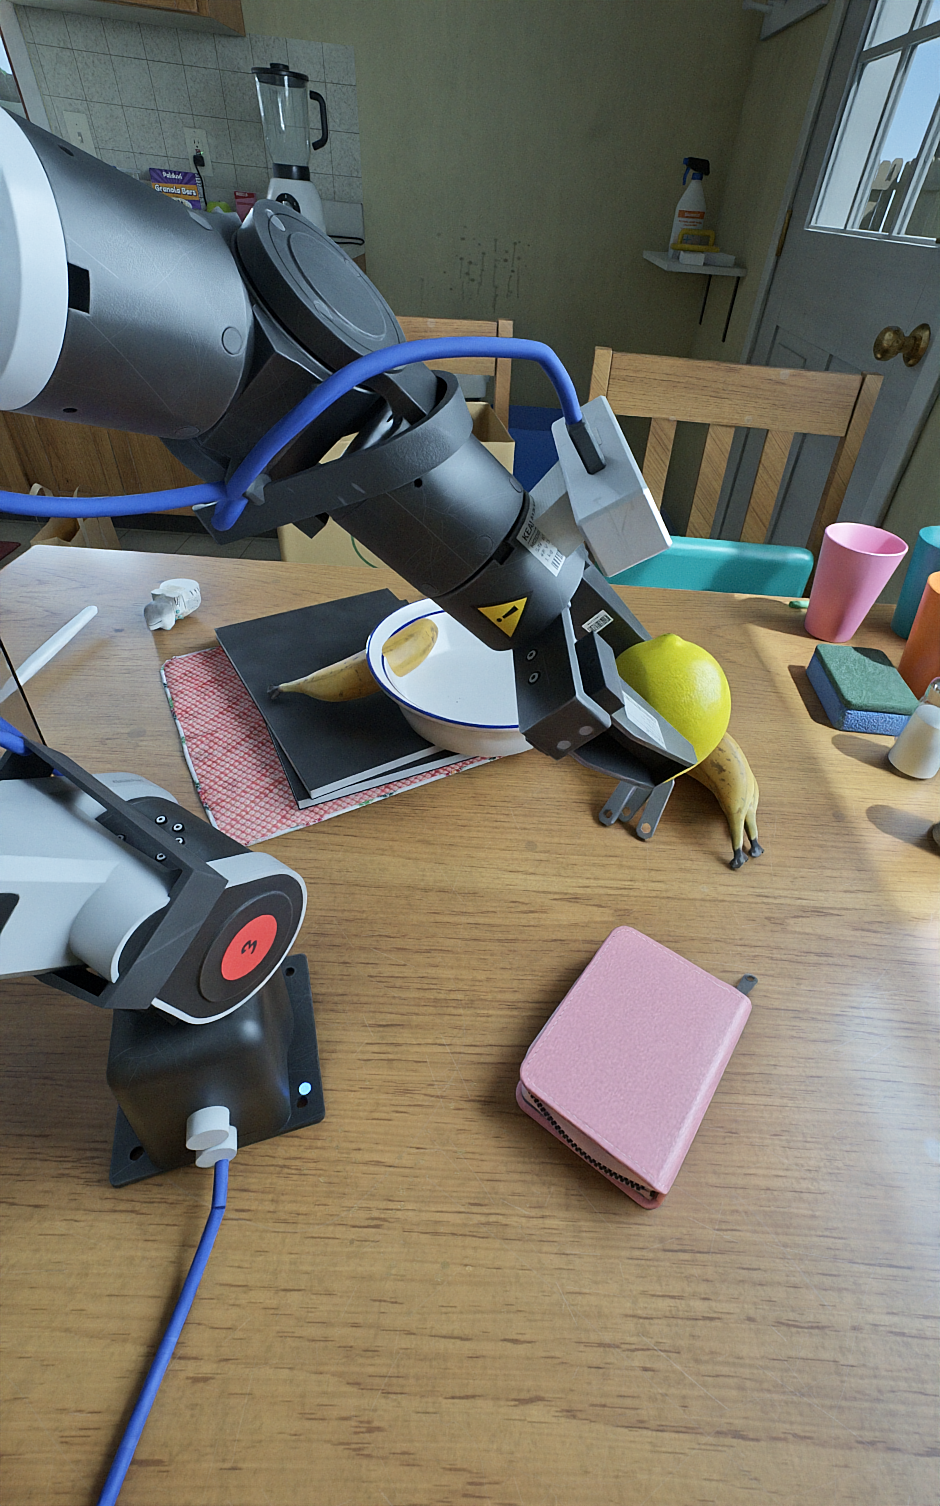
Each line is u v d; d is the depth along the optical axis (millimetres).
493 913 418
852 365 1368
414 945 397
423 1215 294
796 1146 325
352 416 222
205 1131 274
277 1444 243
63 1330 262
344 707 530
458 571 248
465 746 485
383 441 216
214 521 225
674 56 2100
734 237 2145
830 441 1442
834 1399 261
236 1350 260
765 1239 296
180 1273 276
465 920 412
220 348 174
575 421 225
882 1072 356
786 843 479
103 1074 331
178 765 501
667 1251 290
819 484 1479
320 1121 320
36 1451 240
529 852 457
